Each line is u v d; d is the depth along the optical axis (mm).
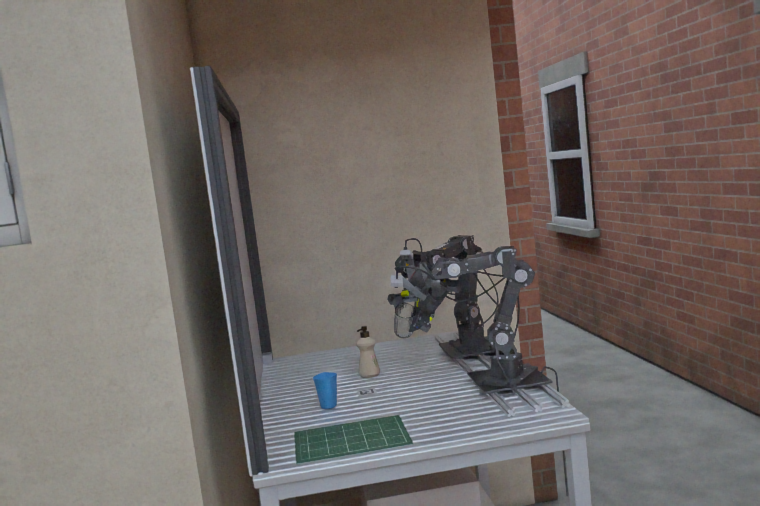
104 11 1492
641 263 4937
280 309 2933
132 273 1555
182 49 2434
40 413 1559
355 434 1899
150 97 1654
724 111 3810
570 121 5754
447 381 2272
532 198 6928
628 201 5005
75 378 1562
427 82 2919
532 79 6513
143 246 1552
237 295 1667
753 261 3736
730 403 4114
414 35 2892
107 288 1551
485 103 2962
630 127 4838
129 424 1588
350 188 2921
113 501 1601
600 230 5515
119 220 1540
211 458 1853
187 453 1613
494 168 2996
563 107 5856
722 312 4069
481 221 3012
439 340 2714
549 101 6133
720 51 3777
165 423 1599
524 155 3008
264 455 1715
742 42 3594
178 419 1602
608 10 4927
